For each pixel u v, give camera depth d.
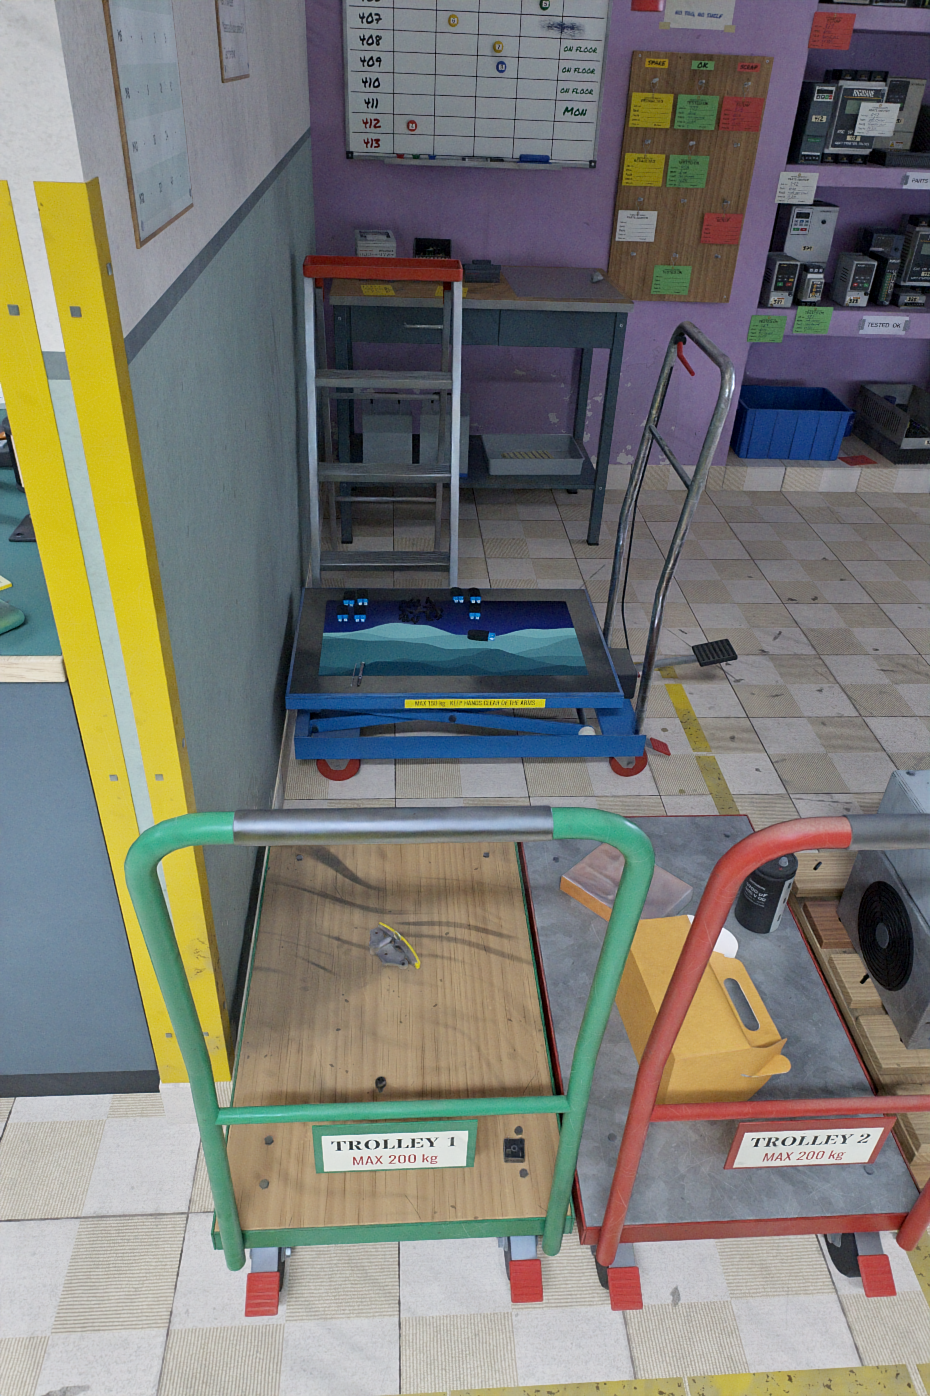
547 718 2.455
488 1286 1.331
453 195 3.134
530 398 3.526
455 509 2.607
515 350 3.425
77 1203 1.402
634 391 3.536
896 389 4.040
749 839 0.750
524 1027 1.465
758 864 0.748
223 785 1.414
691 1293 1.333
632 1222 1.228
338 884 1.695
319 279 2.476
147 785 1.130
